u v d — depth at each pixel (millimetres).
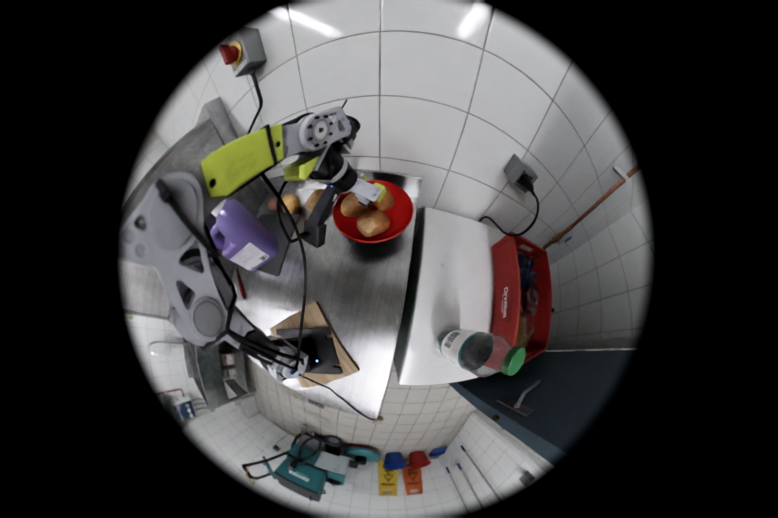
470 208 445
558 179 114
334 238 402
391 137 276
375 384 257
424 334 320
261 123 146
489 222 474
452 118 180
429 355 298
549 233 329
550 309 205
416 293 367
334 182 207
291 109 151
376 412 212
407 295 523
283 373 124
